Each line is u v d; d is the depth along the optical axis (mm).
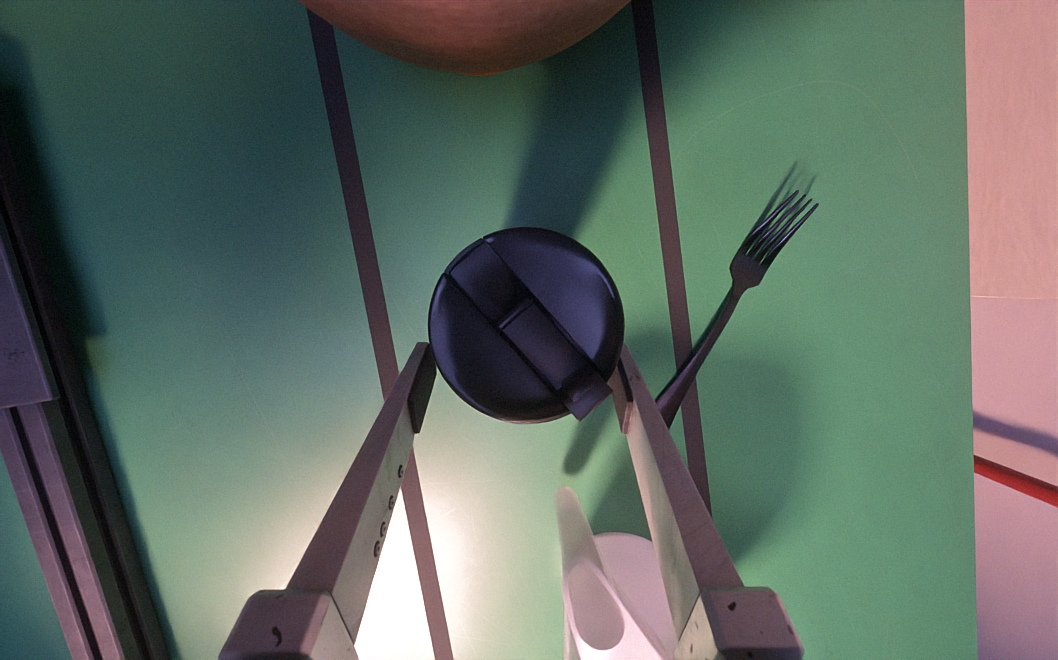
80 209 266
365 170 276
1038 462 522
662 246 297
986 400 570
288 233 277
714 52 284
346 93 270
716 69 285
